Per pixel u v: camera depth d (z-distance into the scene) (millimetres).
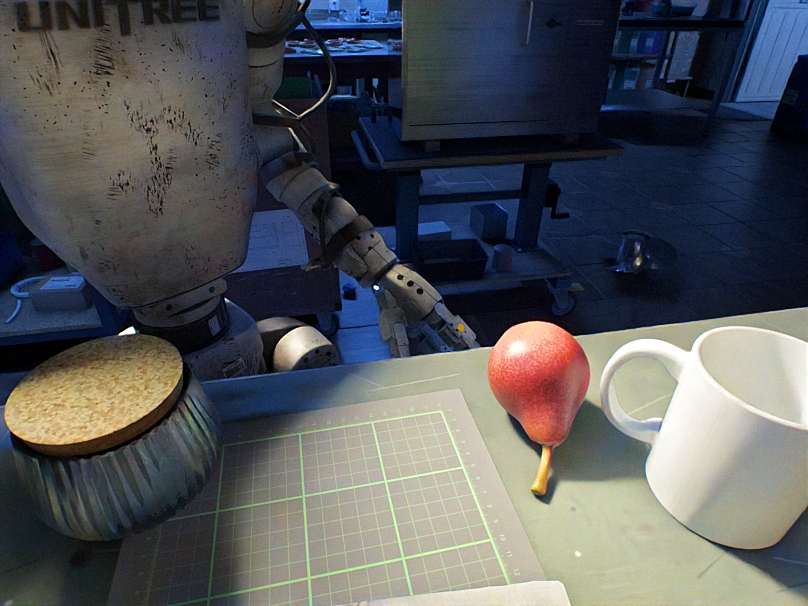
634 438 335
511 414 333
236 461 314
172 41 348
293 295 1616
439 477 305
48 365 268
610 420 321
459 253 1806
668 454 281
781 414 288
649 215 2733
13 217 2697
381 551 265
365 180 3196
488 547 267
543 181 1759
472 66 1345
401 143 1511
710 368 293
